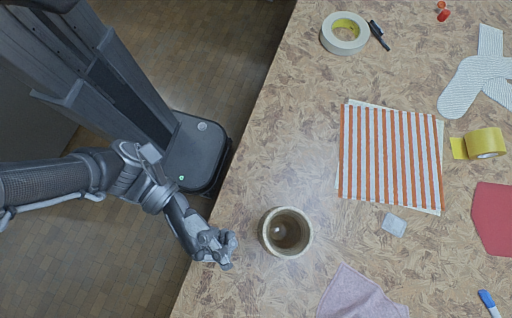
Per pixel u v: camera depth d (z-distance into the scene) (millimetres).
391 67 597
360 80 586
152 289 1170
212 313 438
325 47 610
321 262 463
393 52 611
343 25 629
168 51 1597
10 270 1195
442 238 476
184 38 1629
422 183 507
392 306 424
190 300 444
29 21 427
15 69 445
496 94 567
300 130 547
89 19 545
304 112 560
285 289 450
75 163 251
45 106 1185
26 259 1211
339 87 580
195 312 438
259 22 1668
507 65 593
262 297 446
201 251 324
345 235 478
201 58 1578
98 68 604
